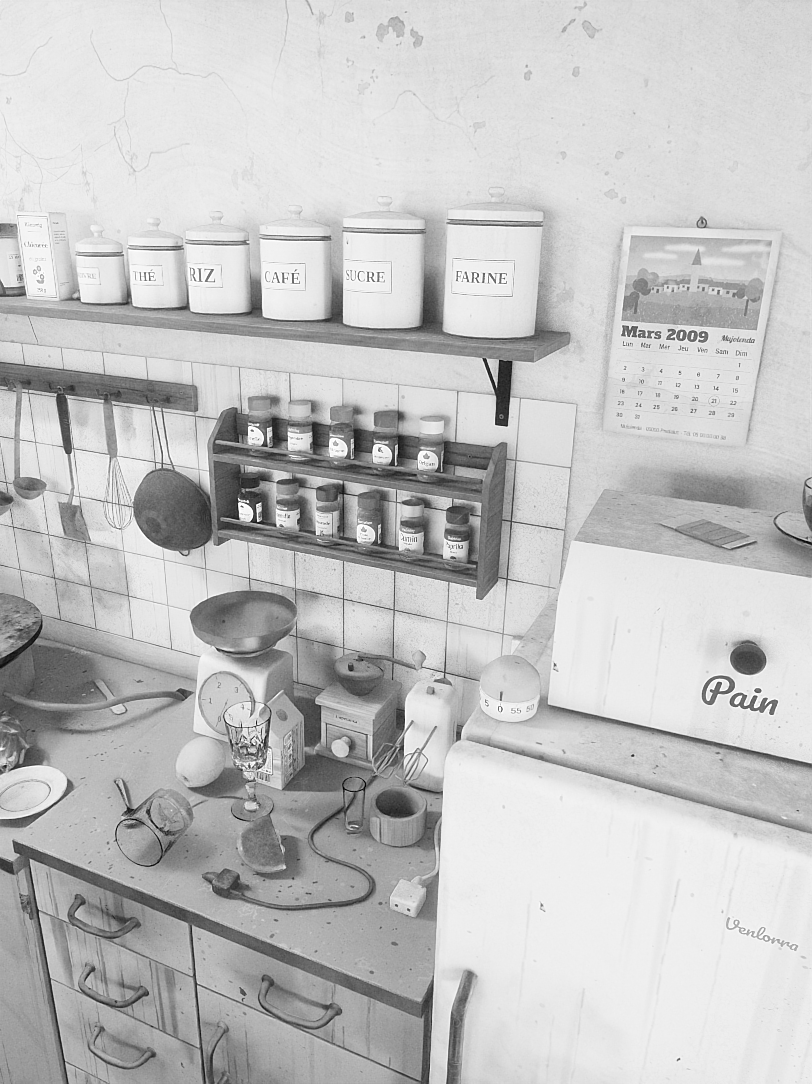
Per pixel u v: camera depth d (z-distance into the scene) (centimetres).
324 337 124.2
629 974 88.6
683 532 98.8
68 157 156.5
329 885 124.9
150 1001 135.5
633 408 128.4
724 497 128.4
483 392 138.6
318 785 146.5
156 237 138.2
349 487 154.6
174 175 148.8
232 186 144.9
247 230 146.6
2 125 160.0
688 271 119.1
